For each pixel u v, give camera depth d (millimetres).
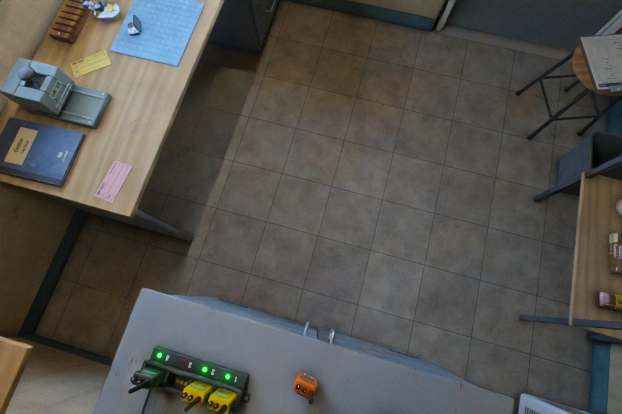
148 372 953
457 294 1959
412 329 1914
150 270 2013
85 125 1397
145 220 1524
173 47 1503
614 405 1669
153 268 2016
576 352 1875
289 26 2433
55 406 1225
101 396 1035
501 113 2242
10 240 1638
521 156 2165
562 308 1933
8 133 1394
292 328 1379
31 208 1704
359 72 2332
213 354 1060
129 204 1331
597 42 1794
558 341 1890
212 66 2357
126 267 2019
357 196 2111
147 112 1430
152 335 1076
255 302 1960
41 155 1367
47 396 1280
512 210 2078
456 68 2331
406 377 1038
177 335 1076
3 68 1405
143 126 1414
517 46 2369
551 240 2030
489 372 1855
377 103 2271
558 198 2094
